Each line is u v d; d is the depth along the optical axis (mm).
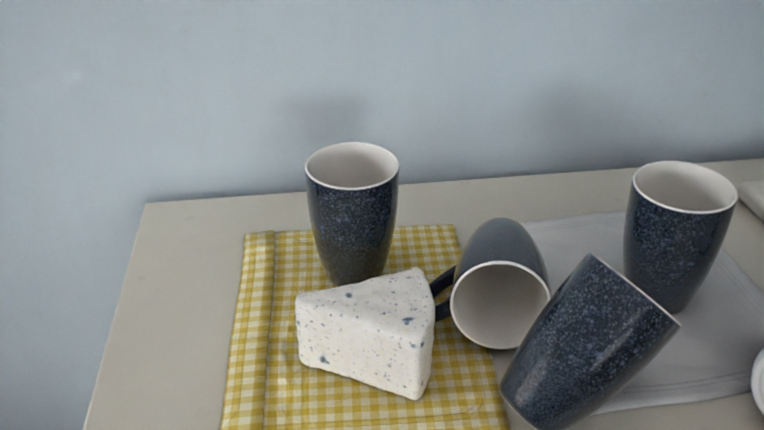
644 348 498
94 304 912
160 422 563
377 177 682
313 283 697
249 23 741
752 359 606
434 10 756
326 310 560
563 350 504
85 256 872
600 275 506
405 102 809
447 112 822
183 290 693
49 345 940
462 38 776
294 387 588
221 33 743
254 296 678
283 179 845
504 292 677
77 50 736
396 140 834
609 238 749
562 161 876
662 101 846
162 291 692
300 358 602
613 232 757
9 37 721
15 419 1004
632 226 616
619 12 780
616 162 885
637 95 838
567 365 502
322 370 603
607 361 497
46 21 717
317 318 569
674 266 604
